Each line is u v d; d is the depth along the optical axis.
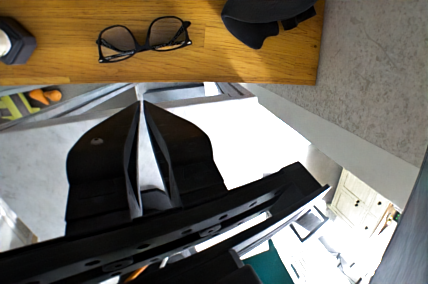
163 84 0.818
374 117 0.230
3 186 0.106
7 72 0.102
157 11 0.188
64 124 0.145
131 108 0.082
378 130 0.224
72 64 0.148
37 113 0.177
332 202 2.075
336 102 0.300
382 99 0.217
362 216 1.623
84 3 0.136
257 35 0.257
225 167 0.285
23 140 0.117
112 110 0.207
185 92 0.801
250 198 0.064
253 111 0.281
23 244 0.508
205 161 0.068
